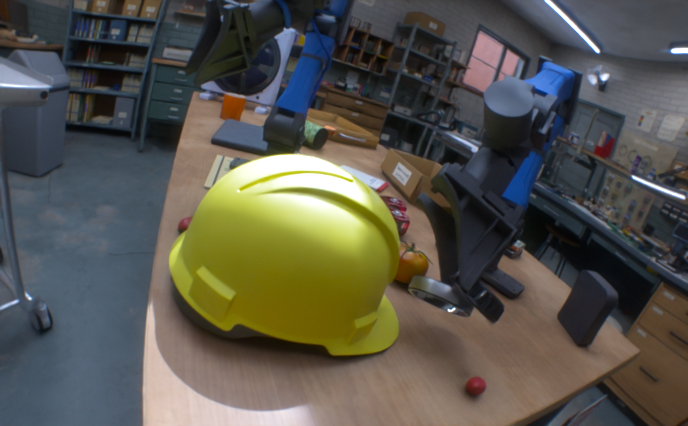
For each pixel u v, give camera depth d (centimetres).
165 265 40.2
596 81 378.9
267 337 35.6
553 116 39.4
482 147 40.3
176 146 325.2
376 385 33.8
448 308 43.1
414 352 40.3
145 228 184.0
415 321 46.4
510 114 32.8
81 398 82.1
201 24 299.4
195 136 92.6
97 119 281.4
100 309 119.5
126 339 113.0
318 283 30.4
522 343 48.1
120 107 282.2
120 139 296.8
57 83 173.8
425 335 44.1
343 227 31.6
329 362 35.0
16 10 212.5
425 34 353.1
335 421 28.2
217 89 149.8
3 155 59.3
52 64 171.8
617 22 266.5
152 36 262.8
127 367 102.1
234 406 26.4
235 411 26.0
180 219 51.1
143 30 263.8
